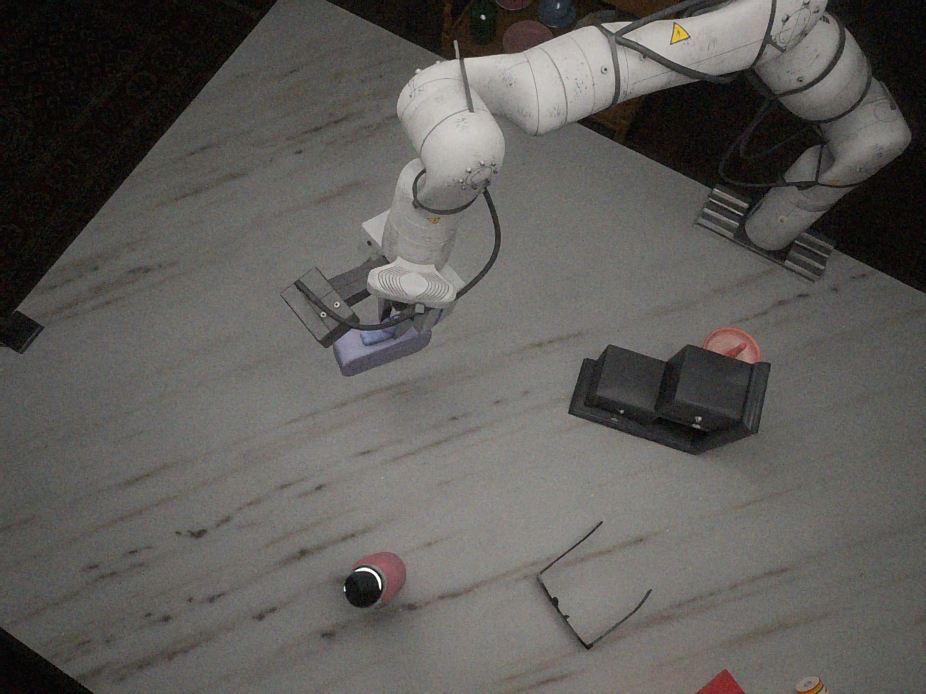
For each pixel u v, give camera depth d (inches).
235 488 40.53
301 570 39.14
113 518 39.86
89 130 87.40
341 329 24.04
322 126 48.62
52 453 40.98
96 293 44.29
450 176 19.42
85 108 88.44
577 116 20.71
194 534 39.66
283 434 41.60
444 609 38.61
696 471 41.33
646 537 40.06
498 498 40.62
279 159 47.70
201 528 39.77
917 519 40.66
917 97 91.76
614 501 40.68
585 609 38.75
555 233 46.25
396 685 37.34
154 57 91.17
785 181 38.90
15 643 68.35
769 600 39.07
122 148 86.64
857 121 32.60
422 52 50.82
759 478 41.27
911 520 40.63
